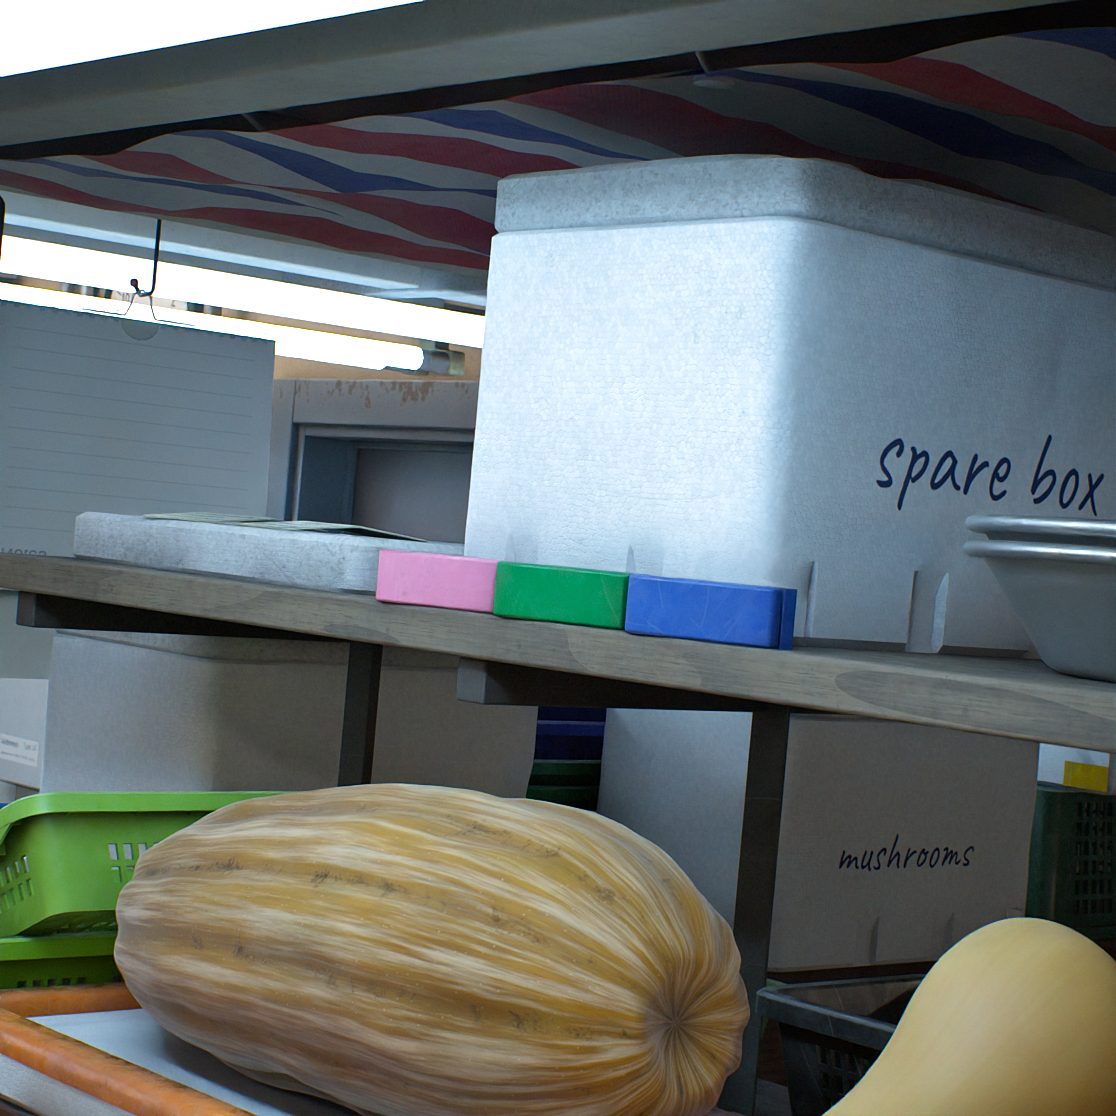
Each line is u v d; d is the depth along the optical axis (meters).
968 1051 0.980
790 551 1.232
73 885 1.461
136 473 2.168
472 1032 1.134
